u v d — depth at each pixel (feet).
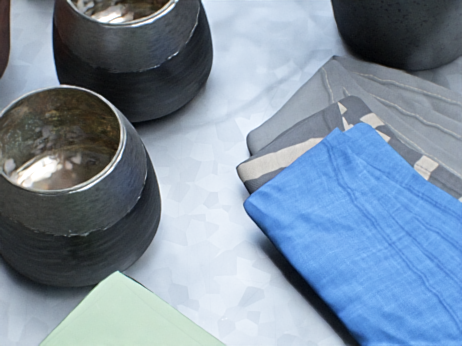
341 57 2.257
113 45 2.051
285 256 2.002
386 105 2.222
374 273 1.956
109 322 1.550
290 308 2.013
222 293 2.034
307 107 2.189
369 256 1.979
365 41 2.261
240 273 2.055
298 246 1.991
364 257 1.976
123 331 1.542
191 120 2.249
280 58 2.331
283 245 2.002
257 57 2.334
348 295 1.940
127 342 1.532
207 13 2.406
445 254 1.990
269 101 2.270
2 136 2.011
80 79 2.136
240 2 2.421
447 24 2.147
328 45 2.348
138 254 2.012
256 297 2.027
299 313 2.007
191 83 2.185
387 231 2.014
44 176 2.152
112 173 1.862
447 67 2.308
